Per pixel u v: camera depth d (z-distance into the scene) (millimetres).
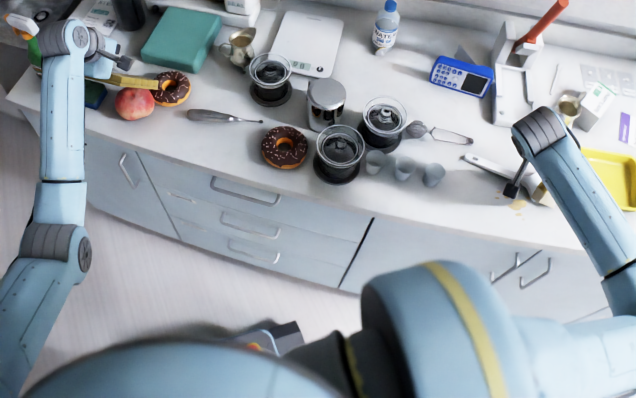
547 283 906
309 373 257
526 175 863
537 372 262
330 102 957
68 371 263
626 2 904
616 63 1028
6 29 1476
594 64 1040
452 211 840
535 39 932
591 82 999
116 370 253
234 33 1170
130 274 1633
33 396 247
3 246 1744
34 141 2145
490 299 273
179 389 235
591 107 883
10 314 458
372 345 304
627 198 761
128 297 1564
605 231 476
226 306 1511
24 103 1184
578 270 814
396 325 278
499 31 1160
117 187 1423
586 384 269
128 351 273
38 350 458
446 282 300
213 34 1251
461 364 236
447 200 860
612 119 912
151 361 259
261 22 1316
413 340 260
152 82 990
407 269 347
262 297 1522
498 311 262
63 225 655
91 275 1638
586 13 975
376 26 1147
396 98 1069
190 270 1628
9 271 544
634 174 781
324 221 1035
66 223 660
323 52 1183
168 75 1155
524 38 953
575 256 776
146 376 245
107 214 1835
